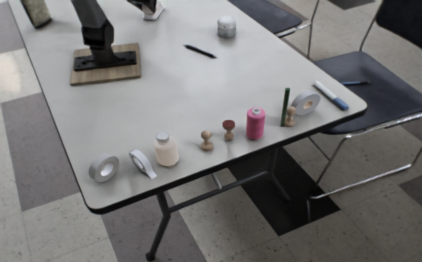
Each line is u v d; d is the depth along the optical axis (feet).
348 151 5.937
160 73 3.719
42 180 5.797
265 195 5.414
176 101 3.403
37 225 5.228
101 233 5.093
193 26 4.347
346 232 4.939
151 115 3.283
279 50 3.915
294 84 3.501
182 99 3.419
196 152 2.949
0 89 7.506
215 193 4.194
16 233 5.153
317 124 3.111
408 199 5.257
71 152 3.009
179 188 5.572
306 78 3.558
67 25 4.495
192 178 2.826
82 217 5.288
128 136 3.110
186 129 3.138
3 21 9.541
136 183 2.758
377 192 5.363
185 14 4.561
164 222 4.175
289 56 3.830
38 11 4.351
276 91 3.440
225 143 3.004
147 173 2.774
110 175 2.790
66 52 4.070
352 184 5.424
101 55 3.663
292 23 6.092
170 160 2.776
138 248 4.911
